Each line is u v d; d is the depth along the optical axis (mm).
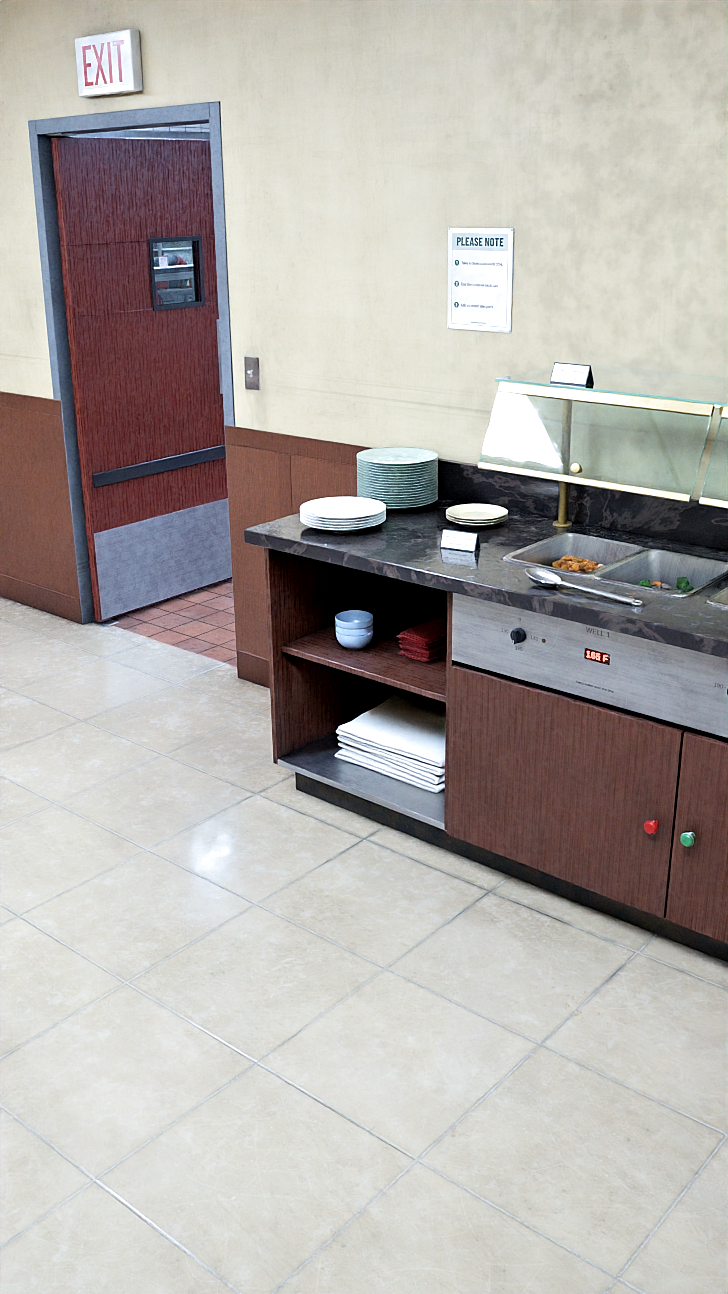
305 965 2956
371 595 3928
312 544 3303
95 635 5201
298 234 3891
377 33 3475
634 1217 2198
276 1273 2095
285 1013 2782
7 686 4673
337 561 3253
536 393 2966
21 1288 2066
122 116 4266
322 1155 2362
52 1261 2121
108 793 3824
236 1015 2777
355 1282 2075
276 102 3795
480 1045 2665
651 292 3153
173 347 5288
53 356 4928
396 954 2994
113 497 5222
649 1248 2130
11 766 4014
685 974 2893
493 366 3544
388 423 3869
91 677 4748
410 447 3757
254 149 3911
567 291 3314
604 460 3390
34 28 4451
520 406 3522
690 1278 2065
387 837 3540
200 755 4075
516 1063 2607
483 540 3316
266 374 4164
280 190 3888
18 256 4905
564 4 3076
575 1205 2229
